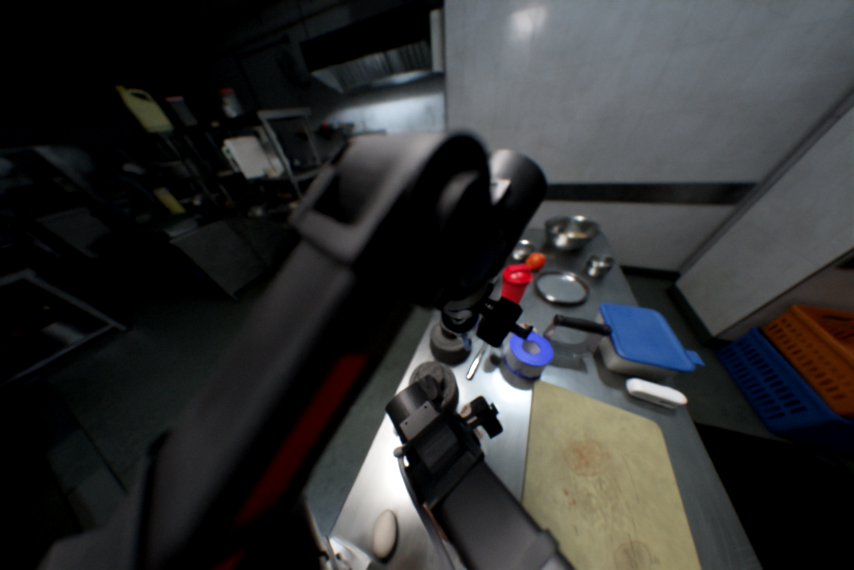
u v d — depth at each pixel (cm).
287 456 8.0
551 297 72.8
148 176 212.8
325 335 6.8
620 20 118.4
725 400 120.0
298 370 6.7
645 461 40.0
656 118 136.4
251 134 473.0
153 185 241.8
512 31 135.8
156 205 229.0
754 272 123.9
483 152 7.9
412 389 28.0
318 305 6.8
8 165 479.2
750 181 138.5
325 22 292.4
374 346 8.8
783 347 108.9
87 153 564.8
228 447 6.5
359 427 130.6
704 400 121.1
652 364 46.4
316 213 8.3
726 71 116.2
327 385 7.9
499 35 139.0
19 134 485.0
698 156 140.1
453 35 147.0
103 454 135.4
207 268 211.1
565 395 50.1
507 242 13.6
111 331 229.1
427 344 66.9
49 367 198.8
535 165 13.4
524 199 13.4
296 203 179.4
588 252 94.1
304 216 8.7
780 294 110.5
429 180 6.5
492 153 14.4
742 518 67.7
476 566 11.9
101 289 304.4
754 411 114.8
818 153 107.3
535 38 134.1
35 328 201.6
